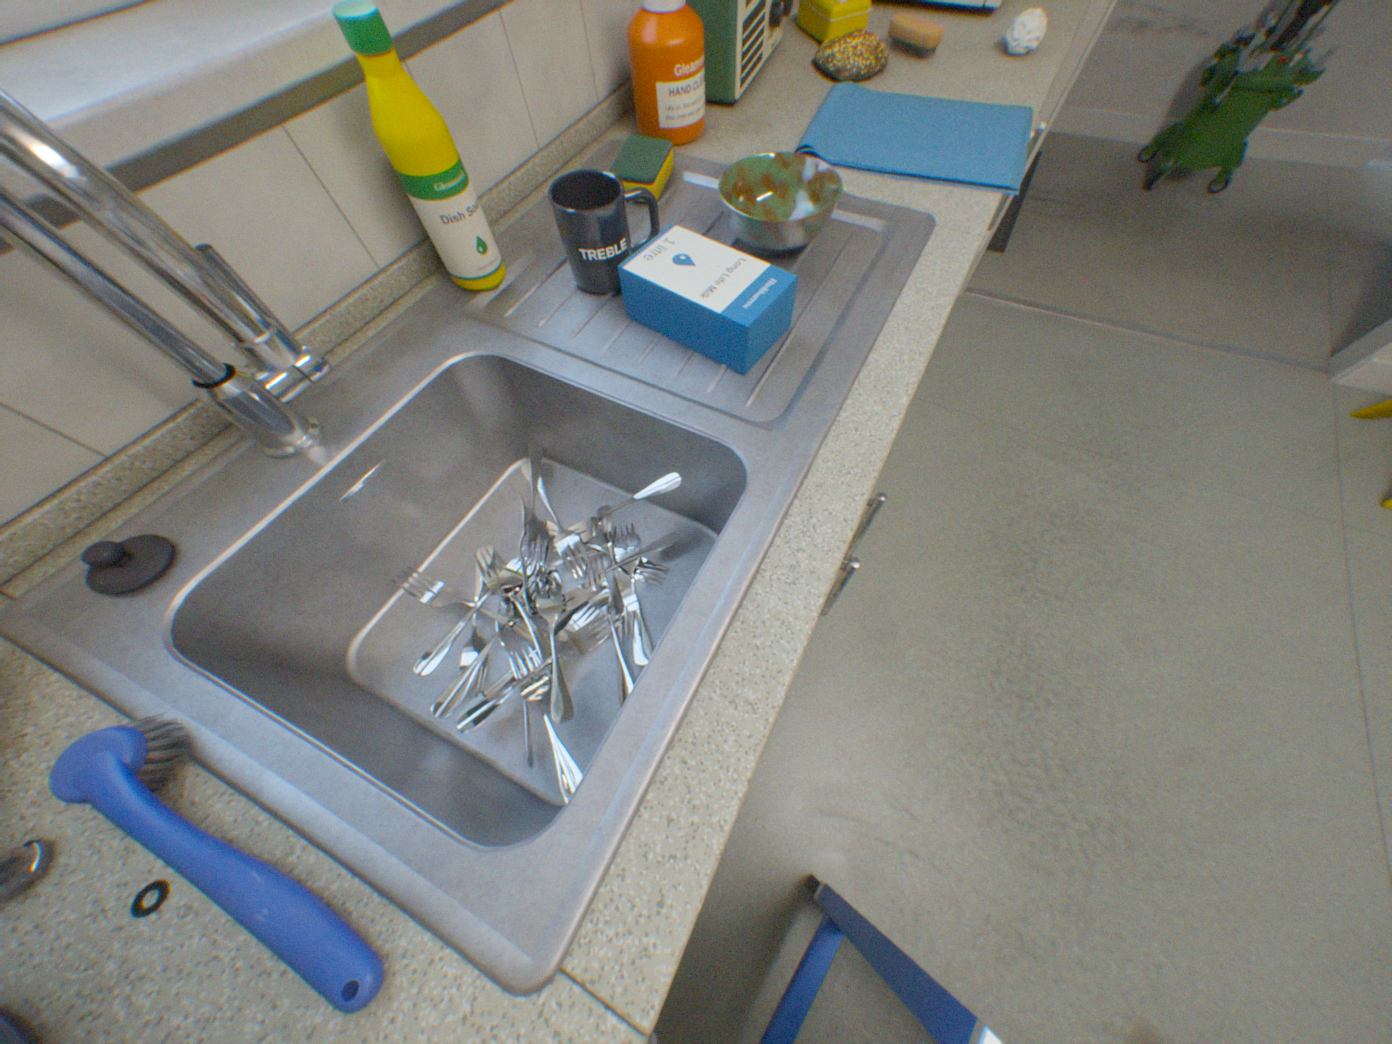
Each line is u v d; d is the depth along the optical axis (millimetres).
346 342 550
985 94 798
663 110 710
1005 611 1308
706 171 711
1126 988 958
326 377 518
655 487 559
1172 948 985
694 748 340
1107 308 1877
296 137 459
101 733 320
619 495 648
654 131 735
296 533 462
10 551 408
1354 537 1398
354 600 540
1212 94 2015
